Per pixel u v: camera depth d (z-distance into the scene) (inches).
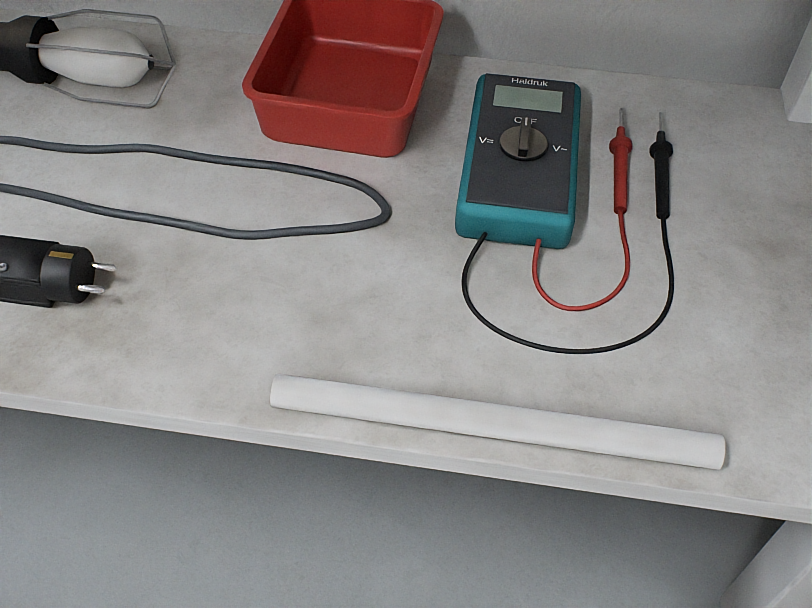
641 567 28.41
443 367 21.29
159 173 25.32
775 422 20.45
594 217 24.44
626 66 30.08
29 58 26.26
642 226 24.25
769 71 29.38
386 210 24.17
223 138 26.27
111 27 29.63
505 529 29.15
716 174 25.56
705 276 23.16
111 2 31.28
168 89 27.65
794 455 19.92
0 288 21.82
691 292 22.82
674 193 25.06
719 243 23.89
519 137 23.80
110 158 25.68
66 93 27.17
